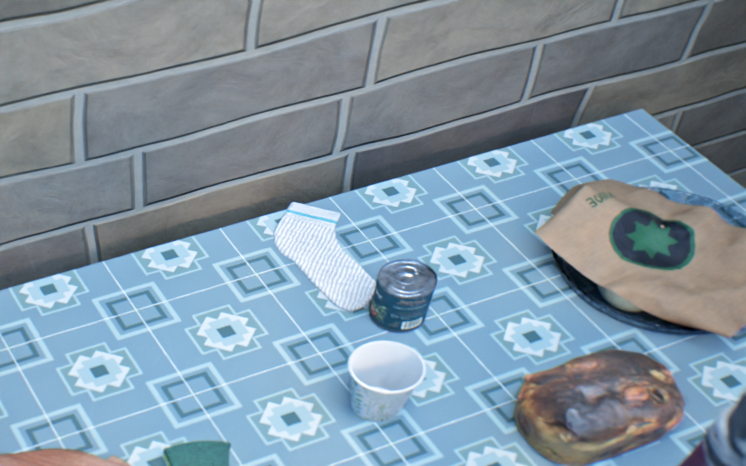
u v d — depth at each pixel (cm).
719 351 153.4
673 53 190.6
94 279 160.5
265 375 149.3
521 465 140.3
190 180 165.8
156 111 151.5
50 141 147.9
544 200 173.3
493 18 164.4
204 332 154.1
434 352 152.4
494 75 175.3
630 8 175.8
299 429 143.4
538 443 139.9
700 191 175.3
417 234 167.8
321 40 153.4
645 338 154.7
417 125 177.6
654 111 203.0
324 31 152.3
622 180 176.8
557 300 159.3
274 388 147.8
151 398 146.4
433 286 148.9
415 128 178.0
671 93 200.5
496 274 162.5
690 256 158.3
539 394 139.0
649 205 163.5
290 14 147.2
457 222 169.7
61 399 146.0
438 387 148.4
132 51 141.2
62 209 159.5
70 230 163.9
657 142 183.2
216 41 145.7
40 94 140.7
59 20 132.8
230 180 169.6
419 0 155.0
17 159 148.1
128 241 171.4
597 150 181.6
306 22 149.5
